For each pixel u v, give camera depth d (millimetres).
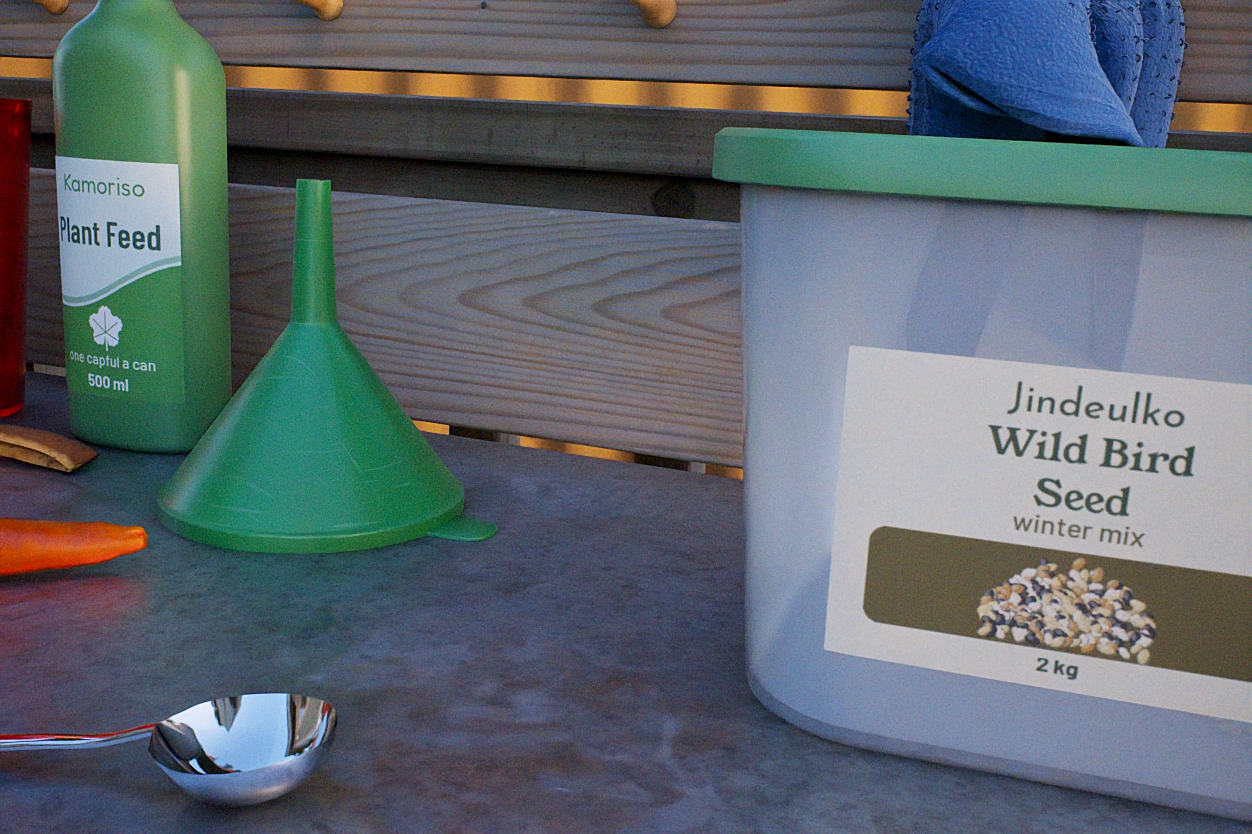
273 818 261
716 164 294
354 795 272
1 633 344
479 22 564
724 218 600
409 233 598
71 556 385
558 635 364
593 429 581
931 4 379
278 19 602
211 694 315
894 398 277
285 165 686
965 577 283
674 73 535
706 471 1982
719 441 559
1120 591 273
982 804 282
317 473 430
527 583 404
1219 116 1823
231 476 431
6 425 512
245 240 633
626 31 539
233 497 426
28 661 328
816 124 551
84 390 534
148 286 513
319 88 1854
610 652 354
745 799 279
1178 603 270
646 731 308
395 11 578
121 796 266
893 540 286
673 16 529
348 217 608
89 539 388
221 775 248
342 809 266
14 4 659
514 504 487
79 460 498
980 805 282
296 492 426
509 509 481
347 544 424
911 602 289
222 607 371
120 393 526
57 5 643
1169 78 439
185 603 372
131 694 313
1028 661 284
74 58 502
